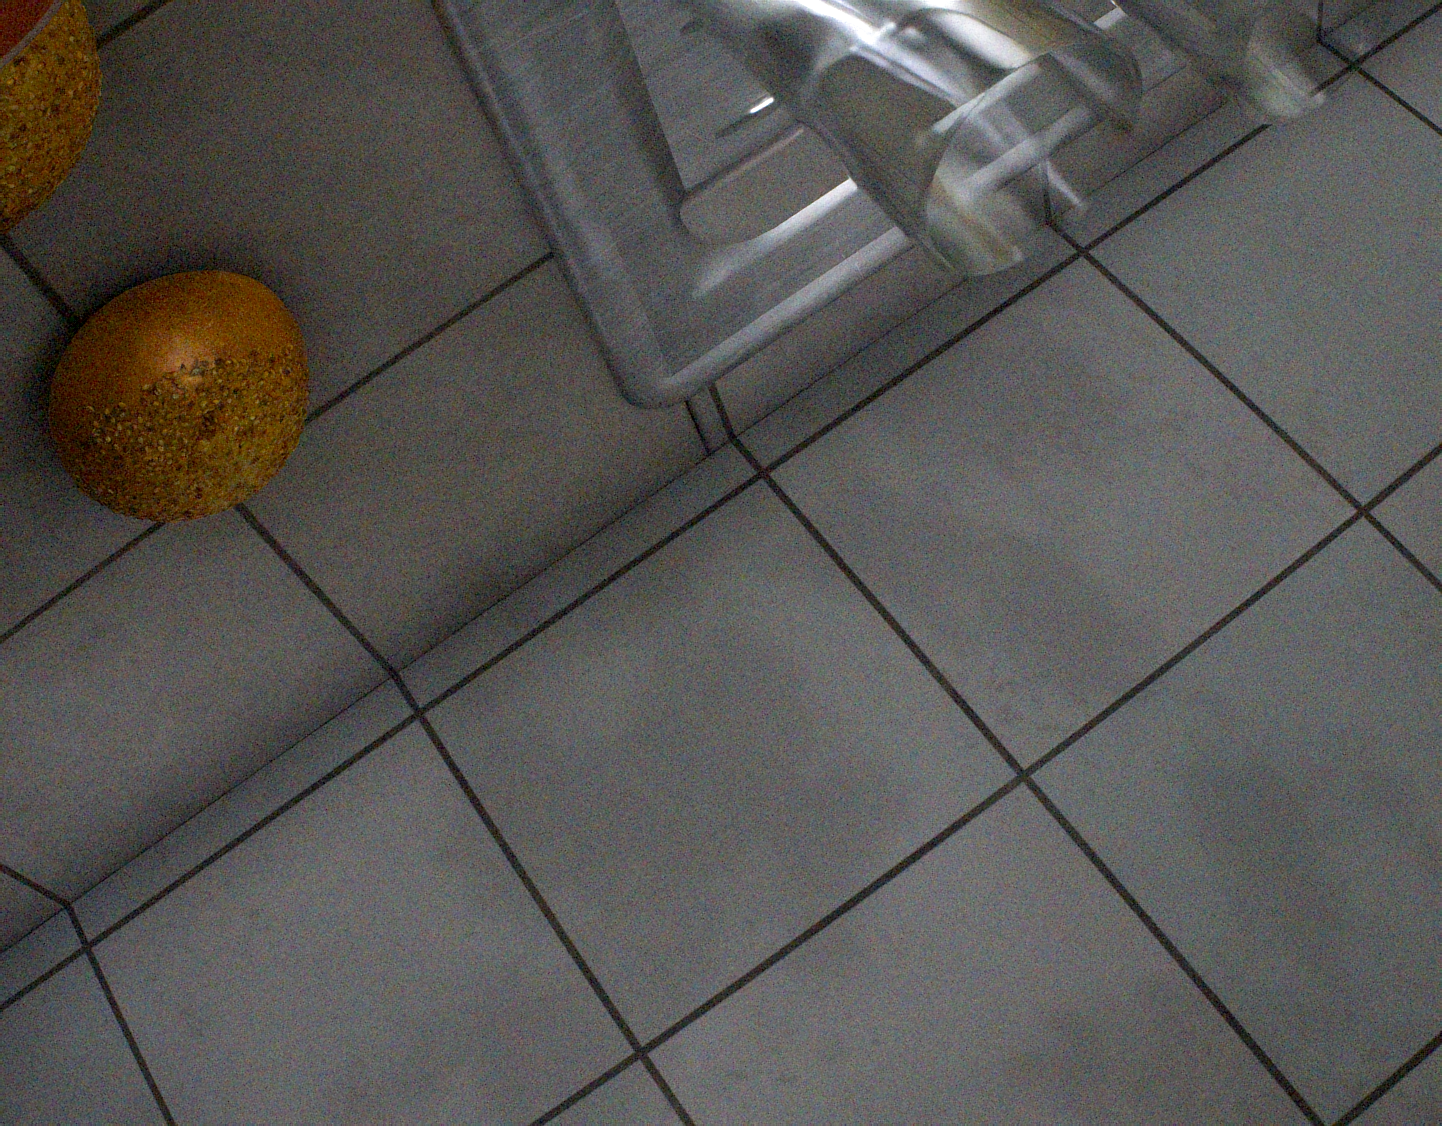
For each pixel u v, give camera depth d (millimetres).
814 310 583
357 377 486
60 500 451
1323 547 546
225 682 549
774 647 574
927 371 614
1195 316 600
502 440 544
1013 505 580
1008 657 553
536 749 575
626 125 472
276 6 380
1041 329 612
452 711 589
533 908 547
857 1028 505
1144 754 527
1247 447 570
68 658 497
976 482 587
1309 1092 465
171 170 397
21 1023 565
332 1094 530
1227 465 569
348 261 452
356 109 417
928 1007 504
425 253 467
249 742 580
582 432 565
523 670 590
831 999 511
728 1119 500
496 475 555
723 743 561
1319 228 607
